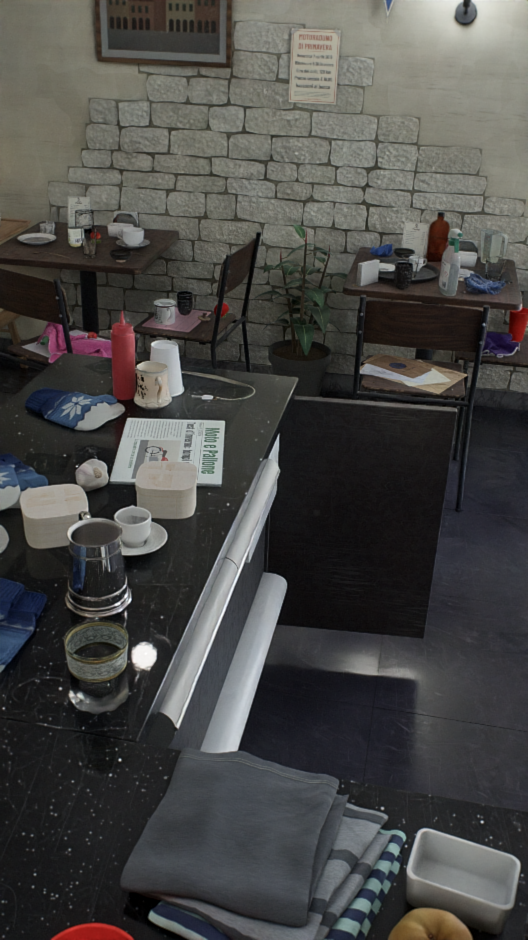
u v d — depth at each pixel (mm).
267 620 2351
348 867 972
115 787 1090
